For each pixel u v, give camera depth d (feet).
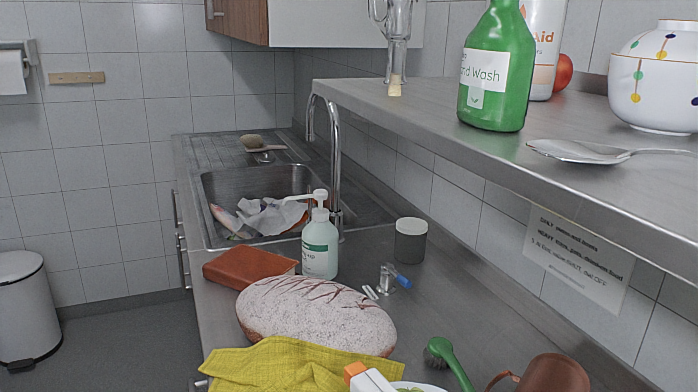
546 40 1.807
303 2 3.162
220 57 6.727
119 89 6.368
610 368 2.257
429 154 3.735
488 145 1.199
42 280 6.236
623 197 0.864
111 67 6.231
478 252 3.268
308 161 5.744
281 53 7.041
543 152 1.034
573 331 2.460
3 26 5.596
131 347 6.726
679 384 1.975
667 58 1.276
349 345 2.228
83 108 6.279
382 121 1.662
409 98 1.876
